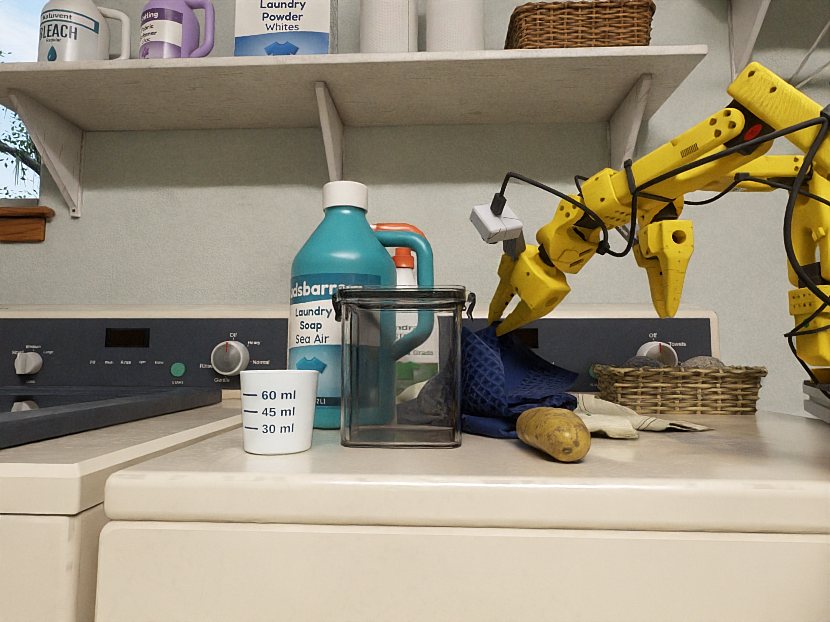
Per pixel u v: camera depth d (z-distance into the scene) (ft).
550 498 1.057
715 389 2.250
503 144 3.822
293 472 1.117
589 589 1.037
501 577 1.048
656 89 3.328
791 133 1.102
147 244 3.888
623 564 1.038
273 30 3.438
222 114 3.693
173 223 3.893
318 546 1.071
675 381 2.258
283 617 1.062
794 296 1.908
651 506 1.046
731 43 3.775
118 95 3.427
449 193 3.809
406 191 3.826
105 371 3.034
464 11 3.286
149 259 3.877
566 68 3.088
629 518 1.046
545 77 3.189
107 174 3.955
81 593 1.193
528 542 1.051
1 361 3.071
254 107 3.587
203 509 1.090
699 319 2.893
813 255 1.939
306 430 1.356
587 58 2.984
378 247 1.900
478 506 1.062
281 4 3.454
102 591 1.085
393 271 1.932
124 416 1.893
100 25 3.597
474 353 1.652
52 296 3.888
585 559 1.043
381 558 1.063
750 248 3.664
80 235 3.921
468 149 3.832
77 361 3.048
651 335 2.898
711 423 1.958
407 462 1.226
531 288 1.687
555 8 3.153
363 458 1.271
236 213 3.876
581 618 1.033
